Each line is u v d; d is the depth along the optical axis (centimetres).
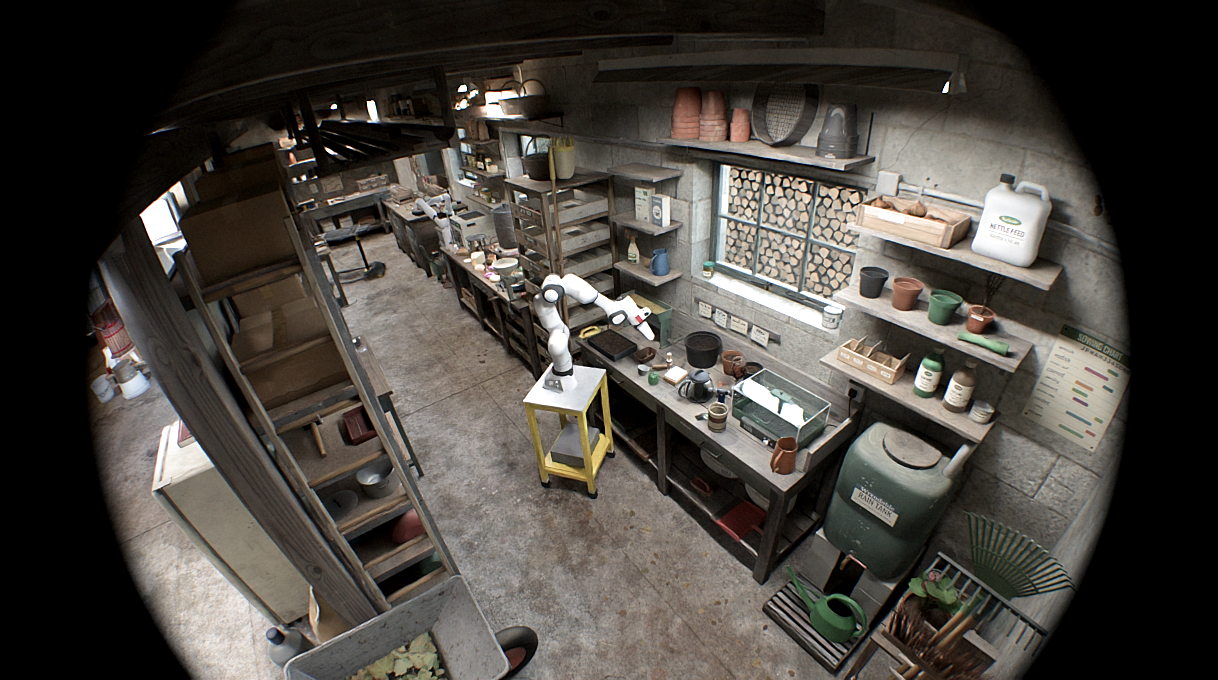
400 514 206.1
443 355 474.9
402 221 684.3
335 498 208.0
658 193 278.8
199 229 121.8
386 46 88.7
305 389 163.4
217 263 128.6
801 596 220.1
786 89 179.9
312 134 159.5
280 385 157.4
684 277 289.1
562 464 304.8
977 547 105.6
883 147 162.6
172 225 187.5
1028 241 120.7
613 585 253.9
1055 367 138.5
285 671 165.4
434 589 197.9
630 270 296.7
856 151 163.3
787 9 146.7
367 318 564.2
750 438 224.6
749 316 256.0
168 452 186.7
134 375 453.8
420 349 489.1
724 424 227.3
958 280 158.5
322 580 174.8
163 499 169.4
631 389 283.0
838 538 206.6
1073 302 127.3
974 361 153.3
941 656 90.8
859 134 168.1
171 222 186.7
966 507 186.2
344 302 594.2
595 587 253.7
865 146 168.1
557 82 318.9
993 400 162.2
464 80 277.7
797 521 255.5
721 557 262.7
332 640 177.8
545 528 289.4
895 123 155.2
